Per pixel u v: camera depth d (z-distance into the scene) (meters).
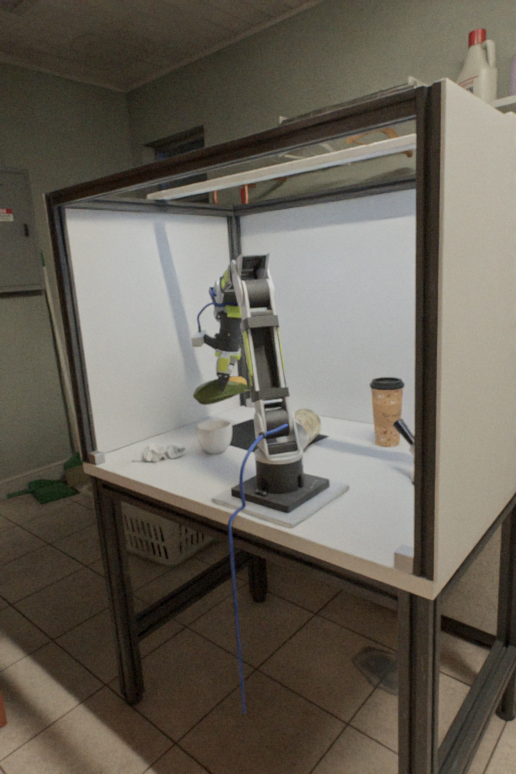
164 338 1.450
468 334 0.712
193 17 2.352
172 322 1.467
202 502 1.014
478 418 0.783
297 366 1.569
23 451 2.932
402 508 0.937
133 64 2.827
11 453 2.881
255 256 1.012
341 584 0.839
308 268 1.471
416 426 0.685
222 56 2.659
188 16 2.340
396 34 2.075
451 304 0.652
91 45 2.569
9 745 1.323
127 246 1.328
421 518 0.710
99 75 2.949
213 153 0.818
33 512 2.669
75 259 1.222
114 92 3.139
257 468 0.989
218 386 1.323
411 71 2.067
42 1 2.140
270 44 2.461
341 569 0.832
